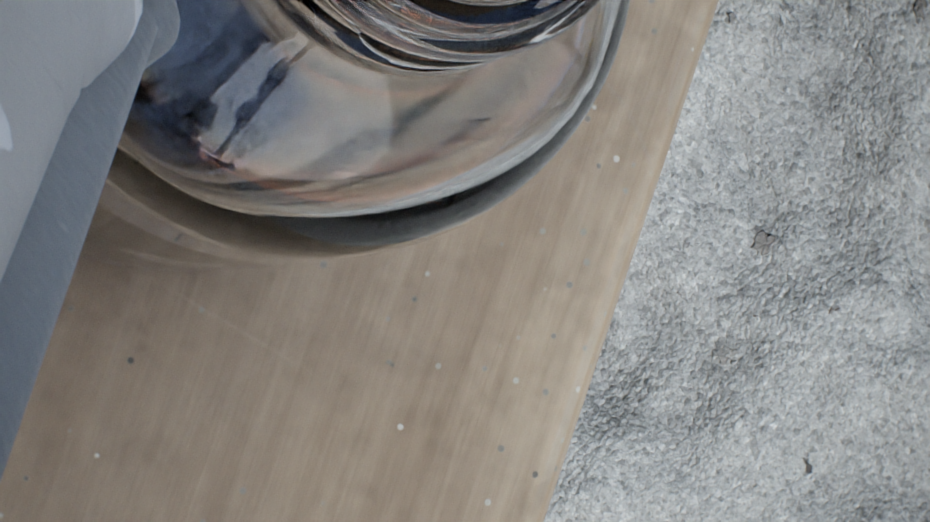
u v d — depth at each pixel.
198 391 0.224
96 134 0.057
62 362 0.220
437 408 0.230
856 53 1.062
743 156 1.046
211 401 0.224
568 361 0.234
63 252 0.051
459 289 0.231
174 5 0.067
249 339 0.225
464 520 0.231
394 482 0.229
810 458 1.053
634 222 0.237
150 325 0.223
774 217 1.050
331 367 0.228
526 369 0.233
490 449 0.232
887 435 1.063
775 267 1.049
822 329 1.055
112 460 0.222
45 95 0.054
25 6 0.055
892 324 1.065
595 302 0.235
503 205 0.233
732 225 1.044
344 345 0.228
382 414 0.229
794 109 1.053
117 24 0.060
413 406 0.230
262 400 0.226
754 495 1.045
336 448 0.228
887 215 1.065
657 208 1.034
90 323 0.221
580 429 1.023
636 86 0.237
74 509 0.221
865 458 1.060
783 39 1.052
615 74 0.236
